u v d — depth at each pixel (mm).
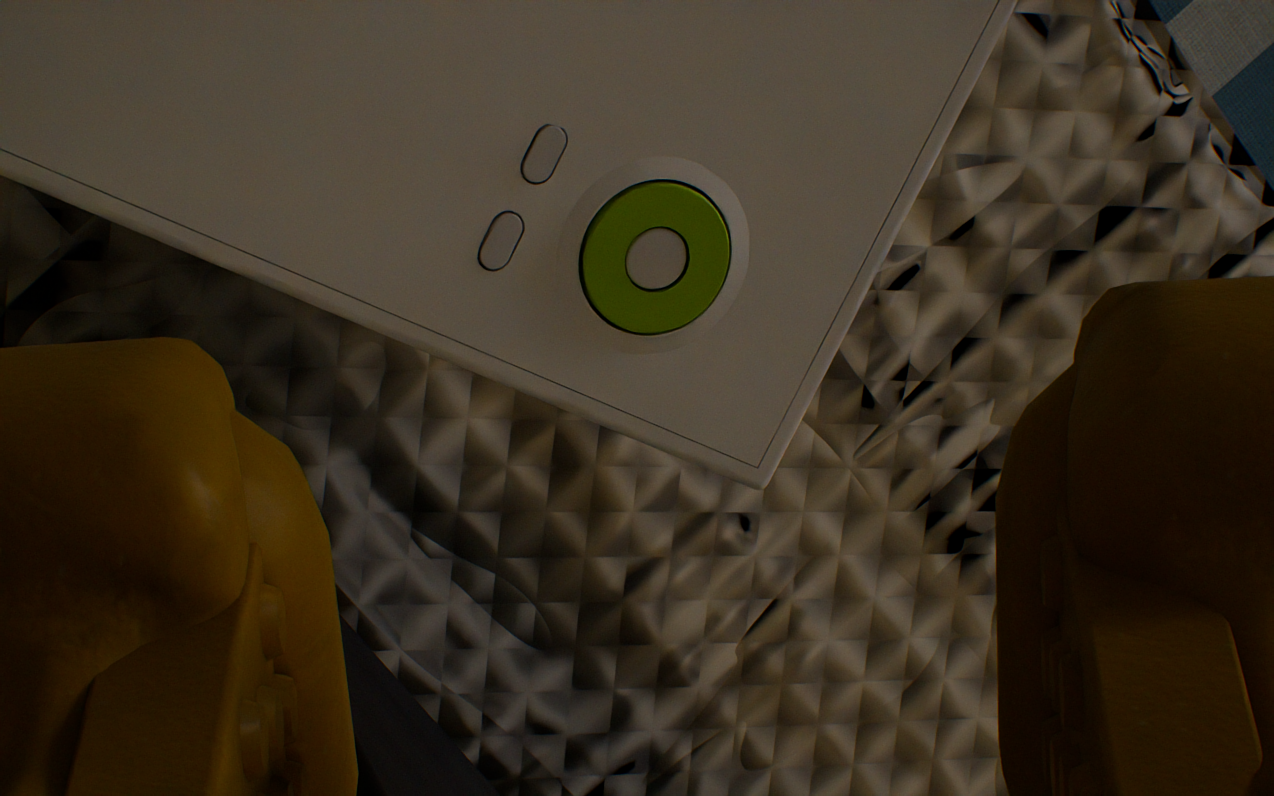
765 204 271
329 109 256
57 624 121
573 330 269
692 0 263
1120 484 120
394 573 331
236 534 124
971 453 347
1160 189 343
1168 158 342
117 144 252
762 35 266
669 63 264
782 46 267
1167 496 120
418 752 295
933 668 355
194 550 122
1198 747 111
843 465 343
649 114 265
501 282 266
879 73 270
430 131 260
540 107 262
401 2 255
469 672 337
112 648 121
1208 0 339
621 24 262
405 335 265
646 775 348
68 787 114
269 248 259
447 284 264
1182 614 119
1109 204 342
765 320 275
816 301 275
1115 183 341
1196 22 339
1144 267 346
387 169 259
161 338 131
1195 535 120
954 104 273
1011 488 130
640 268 268
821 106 270
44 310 310
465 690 338
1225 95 343
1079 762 120
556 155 263
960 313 341
